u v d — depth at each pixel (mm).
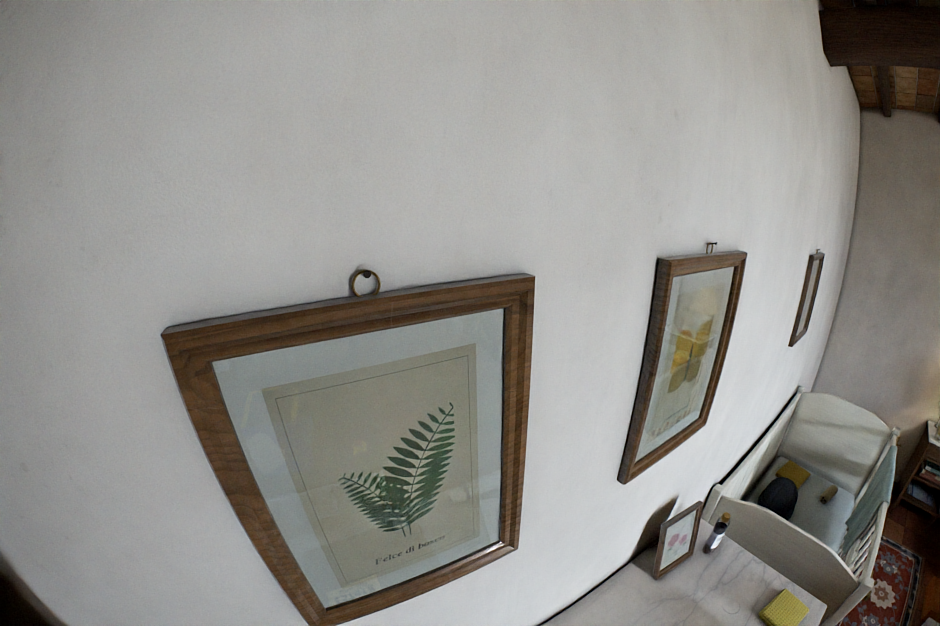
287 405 253
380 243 266
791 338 1114
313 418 268
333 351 263
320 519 296
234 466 232
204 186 188
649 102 373
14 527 114
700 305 555
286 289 238
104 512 182
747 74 490
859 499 1232
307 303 247
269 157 206
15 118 86
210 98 172
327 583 322
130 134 149
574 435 473
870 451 1212
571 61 303
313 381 260
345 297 264
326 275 251
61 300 145
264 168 207
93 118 129
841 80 1032
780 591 616
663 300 462
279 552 271
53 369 147
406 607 410
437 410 331
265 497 261
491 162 294
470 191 292
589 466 523
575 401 450
